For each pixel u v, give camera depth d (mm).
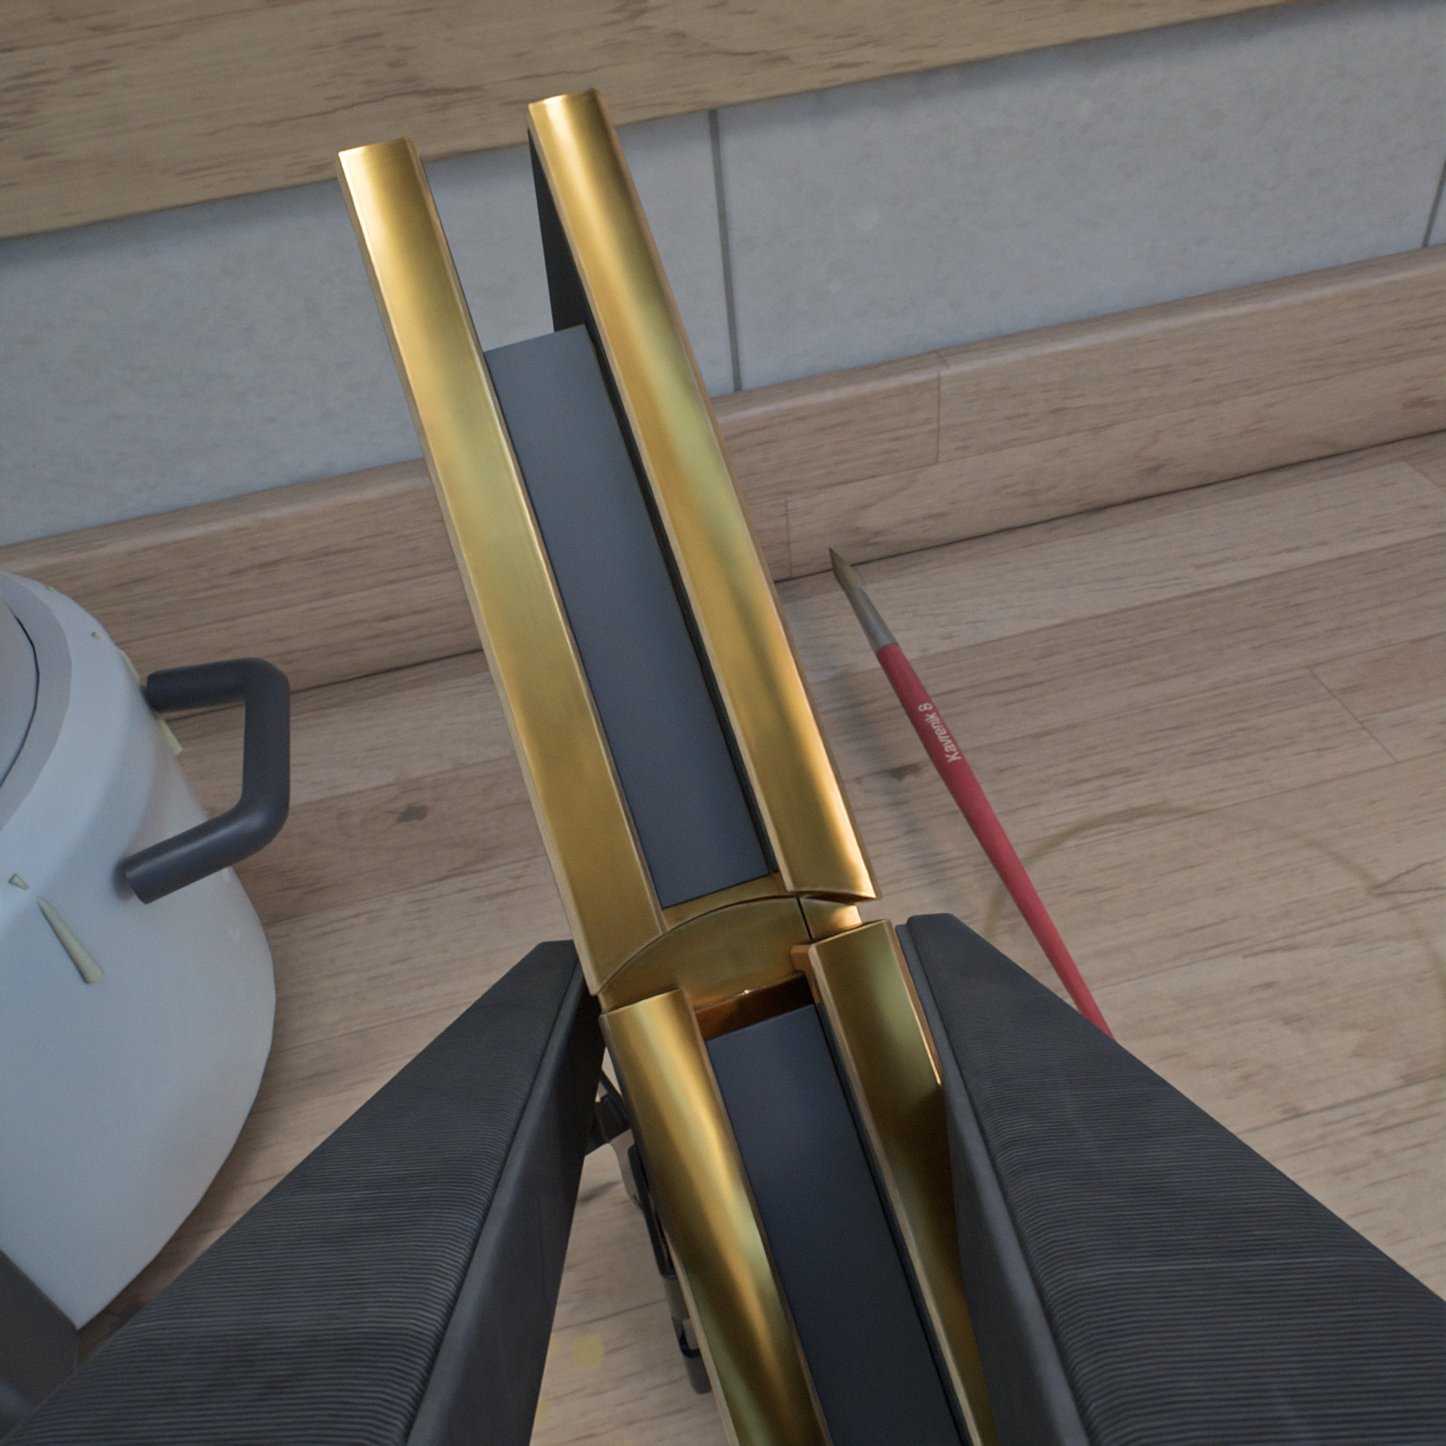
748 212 390
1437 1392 52
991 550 461
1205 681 400
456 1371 60
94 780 250
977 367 421
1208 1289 59
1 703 245
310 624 423
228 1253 69
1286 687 395
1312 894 336
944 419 431
